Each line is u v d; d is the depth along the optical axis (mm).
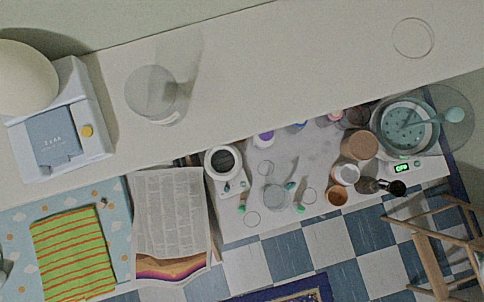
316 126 940
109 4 321
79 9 314
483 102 1418
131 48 401
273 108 394
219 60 400
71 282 846
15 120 357
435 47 405
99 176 384
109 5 322
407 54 403
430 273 1458
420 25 408
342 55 402
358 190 902
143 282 862
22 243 865
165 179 818
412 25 407
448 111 647
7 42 296
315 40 404
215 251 847
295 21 407
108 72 398
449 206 1632
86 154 356
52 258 852
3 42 293
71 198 879
